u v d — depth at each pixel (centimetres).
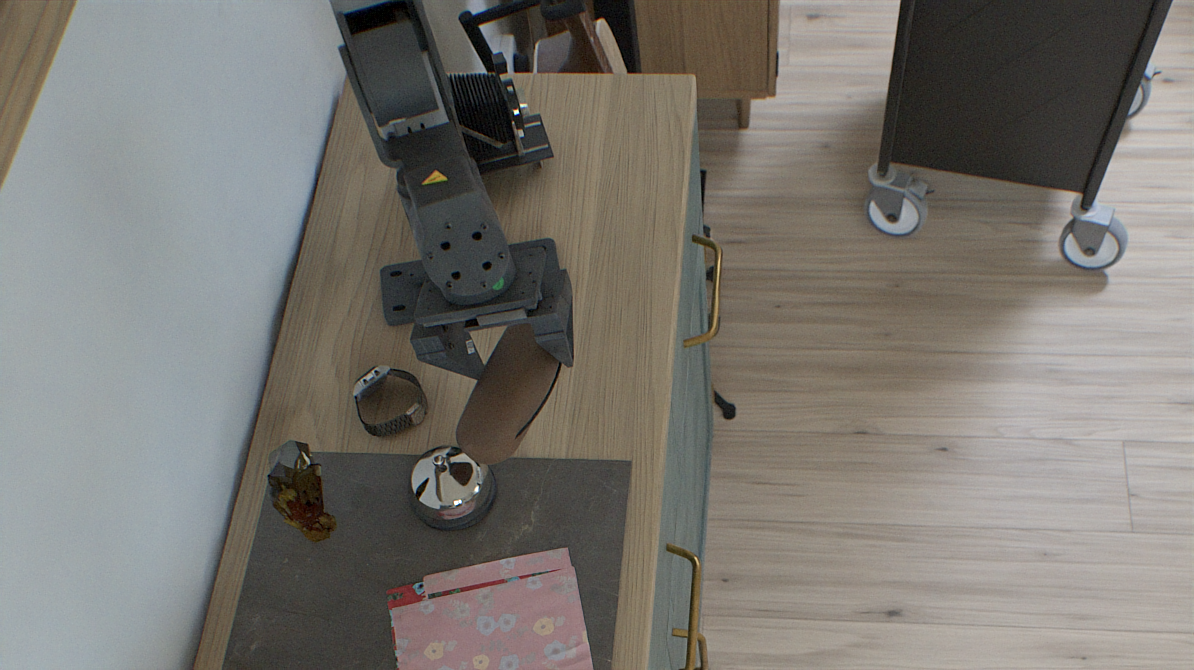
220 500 103.4
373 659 96.1
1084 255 202.0
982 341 201.4
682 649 145.5
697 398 154.4
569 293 87.5
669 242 113.1
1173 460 190.0
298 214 117.6
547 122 120.5
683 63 203.2
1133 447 191.3
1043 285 205.8
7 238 73.6
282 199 113.7
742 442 195.1
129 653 89.7
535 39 223.2
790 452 193.9
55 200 78.3
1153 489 187.9
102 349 84.5
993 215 212.8
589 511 100.9
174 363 94.6
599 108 121.0
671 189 115.9
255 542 101.2
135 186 87.9
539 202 116.0
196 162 96.9
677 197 115.5
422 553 100.0
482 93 107.5
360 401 107.0
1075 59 170.7
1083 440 192.3
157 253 91.4
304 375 108.5
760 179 218.9
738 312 206.4
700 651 126.3
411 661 95.6
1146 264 206.7
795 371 200.6
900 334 202.8
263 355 110.9
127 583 89.0
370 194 117.5
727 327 205.1
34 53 61.7
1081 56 170.0
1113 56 168.6
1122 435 192.4
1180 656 175.9
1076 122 180.8
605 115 120.5
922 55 177.0
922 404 196.6
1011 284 206.2
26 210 75.4
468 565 99.3
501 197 116.5
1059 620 179.3
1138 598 180.2
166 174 92.2
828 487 190.8
